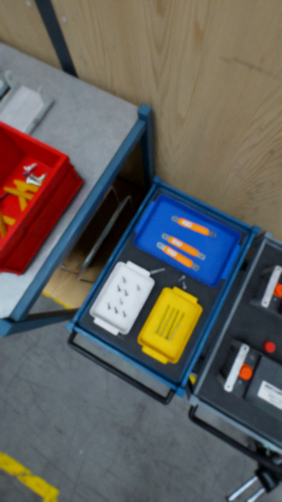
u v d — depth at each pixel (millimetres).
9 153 563
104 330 810
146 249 869
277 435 742
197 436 1488
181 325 810
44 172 597
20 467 1449
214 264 857
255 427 747
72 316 897
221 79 482
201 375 758
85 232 1157
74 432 1491
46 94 621
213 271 852
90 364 1579
